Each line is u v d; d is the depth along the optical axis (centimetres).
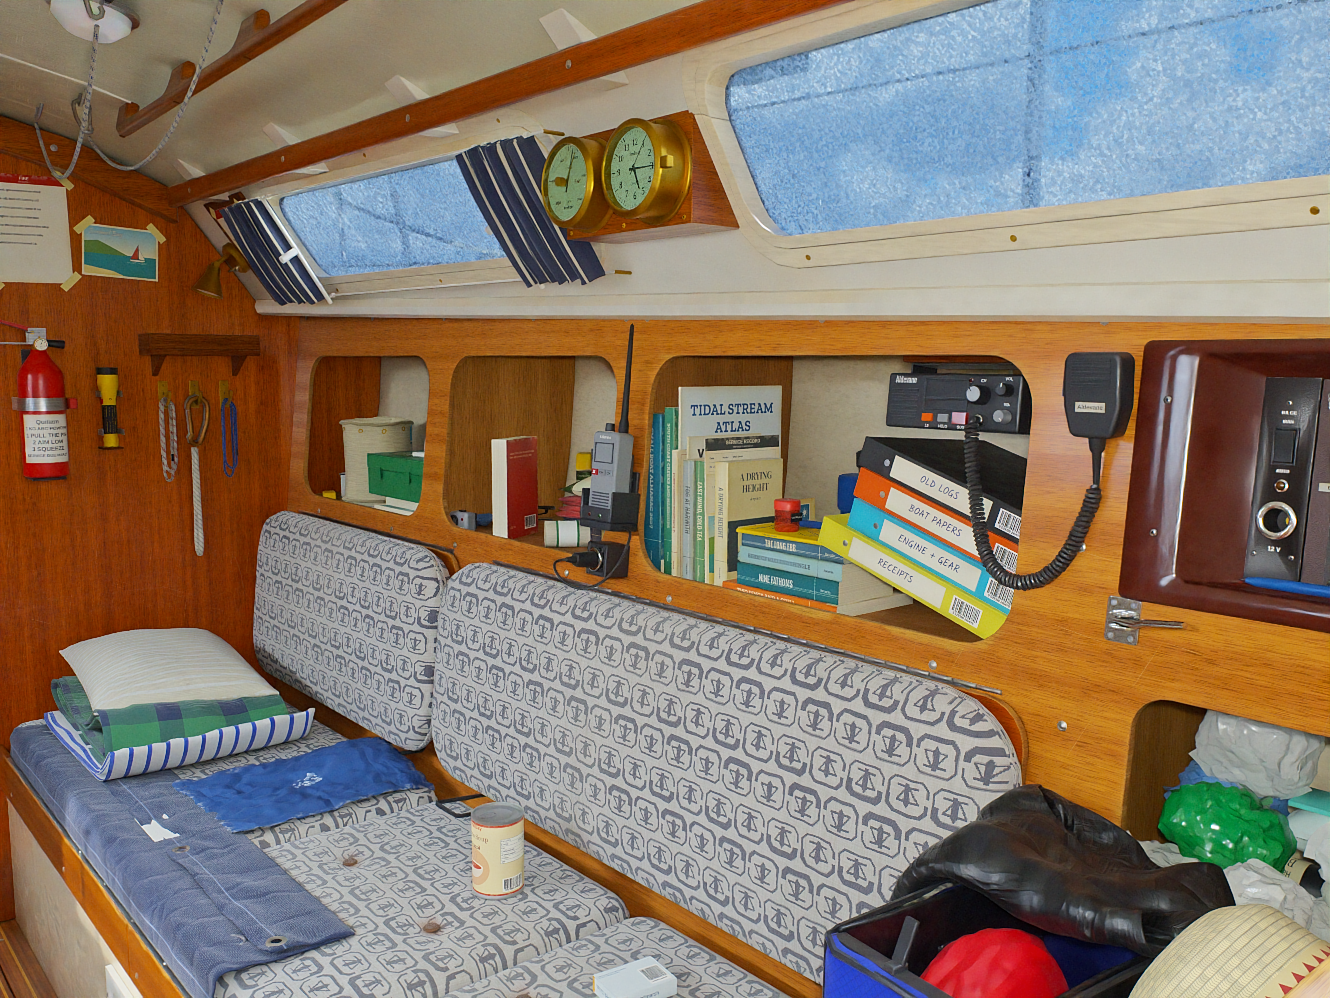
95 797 184.5
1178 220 99.4
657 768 144.9
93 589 236.9
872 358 174.5
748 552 150.9
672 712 143.4
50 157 219.8
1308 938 74.8
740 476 155.9
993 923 98.8
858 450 176.9
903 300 125.8
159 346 232.8
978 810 110.1
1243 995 71.2
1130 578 105.9
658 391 168.1
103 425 232.7
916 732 115.3
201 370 246.9
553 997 130.4
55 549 231.4
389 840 171.6
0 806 229.4
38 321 225.4
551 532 188.5
